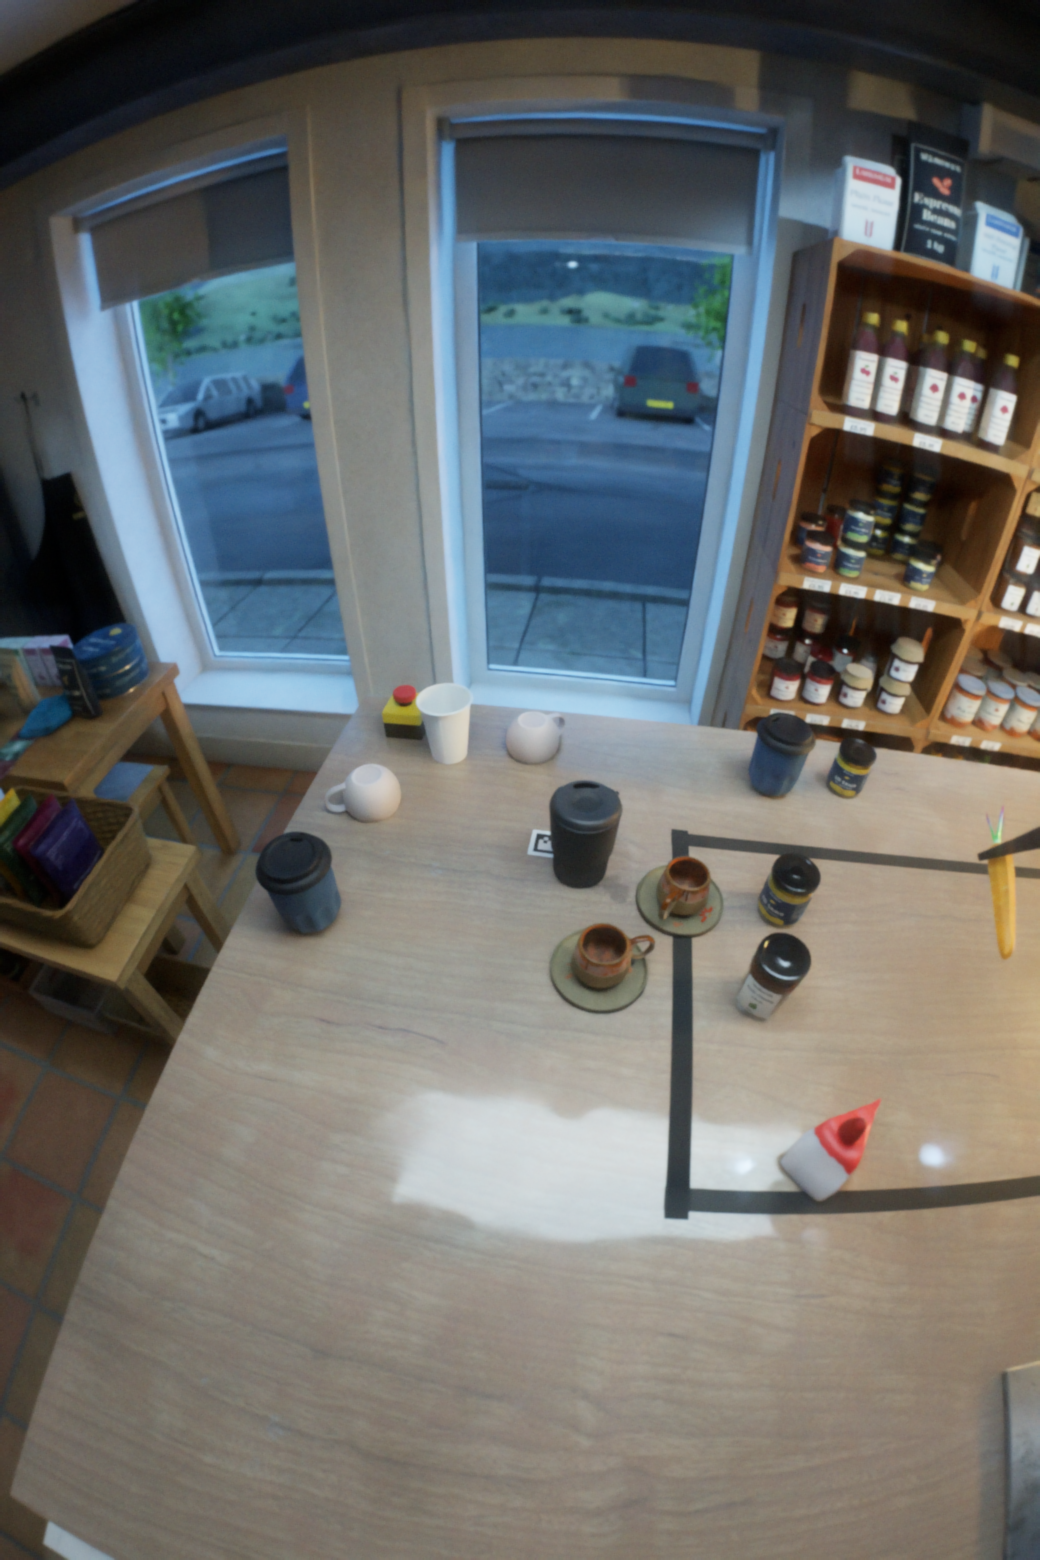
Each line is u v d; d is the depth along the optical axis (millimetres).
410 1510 304
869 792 974
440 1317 443
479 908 798
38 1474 251
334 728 2130
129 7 473
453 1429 365
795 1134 572
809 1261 470
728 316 1270
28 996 1431
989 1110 563
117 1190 494
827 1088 608
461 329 1373
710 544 1710
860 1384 371
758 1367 399
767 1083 618
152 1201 493
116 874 1042
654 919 781
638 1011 690
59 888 975
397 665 1911
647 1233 505
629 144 930
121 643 1347
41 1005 1467
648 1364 410
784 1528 278
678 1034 667
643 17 563
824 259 791
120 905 1063
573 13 566
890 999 687
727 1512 297
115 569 1759
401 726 1040
